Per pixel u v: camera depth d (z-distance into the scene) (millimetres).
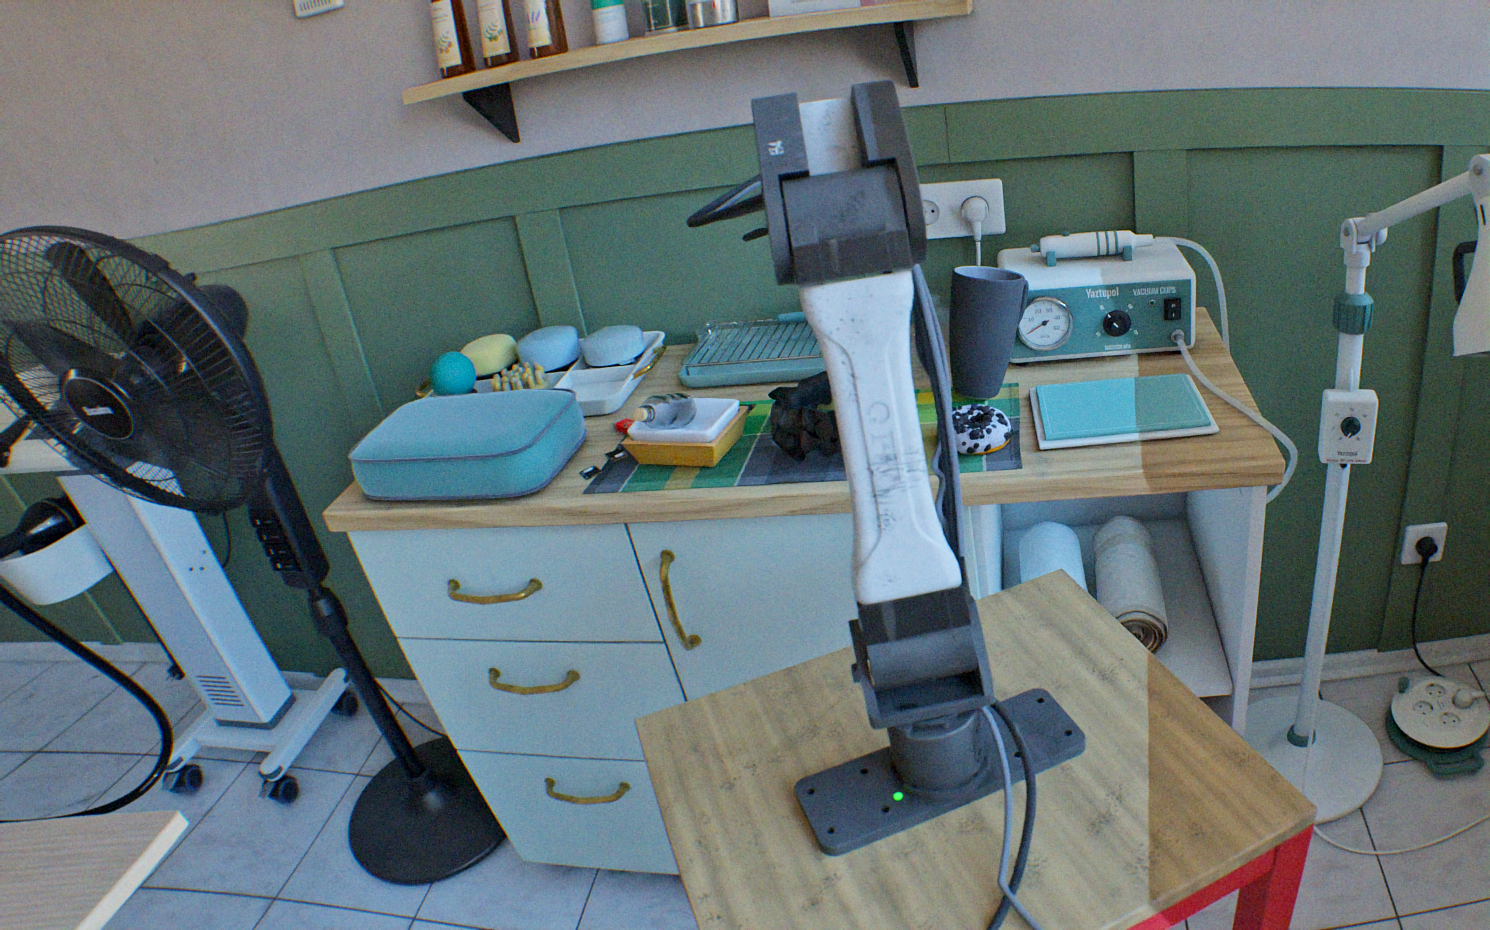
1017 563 1481
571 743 1214
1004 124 1304
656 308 1433
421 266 1387
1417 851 1383
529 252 1374
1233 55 1267
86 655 1281
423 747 1667
